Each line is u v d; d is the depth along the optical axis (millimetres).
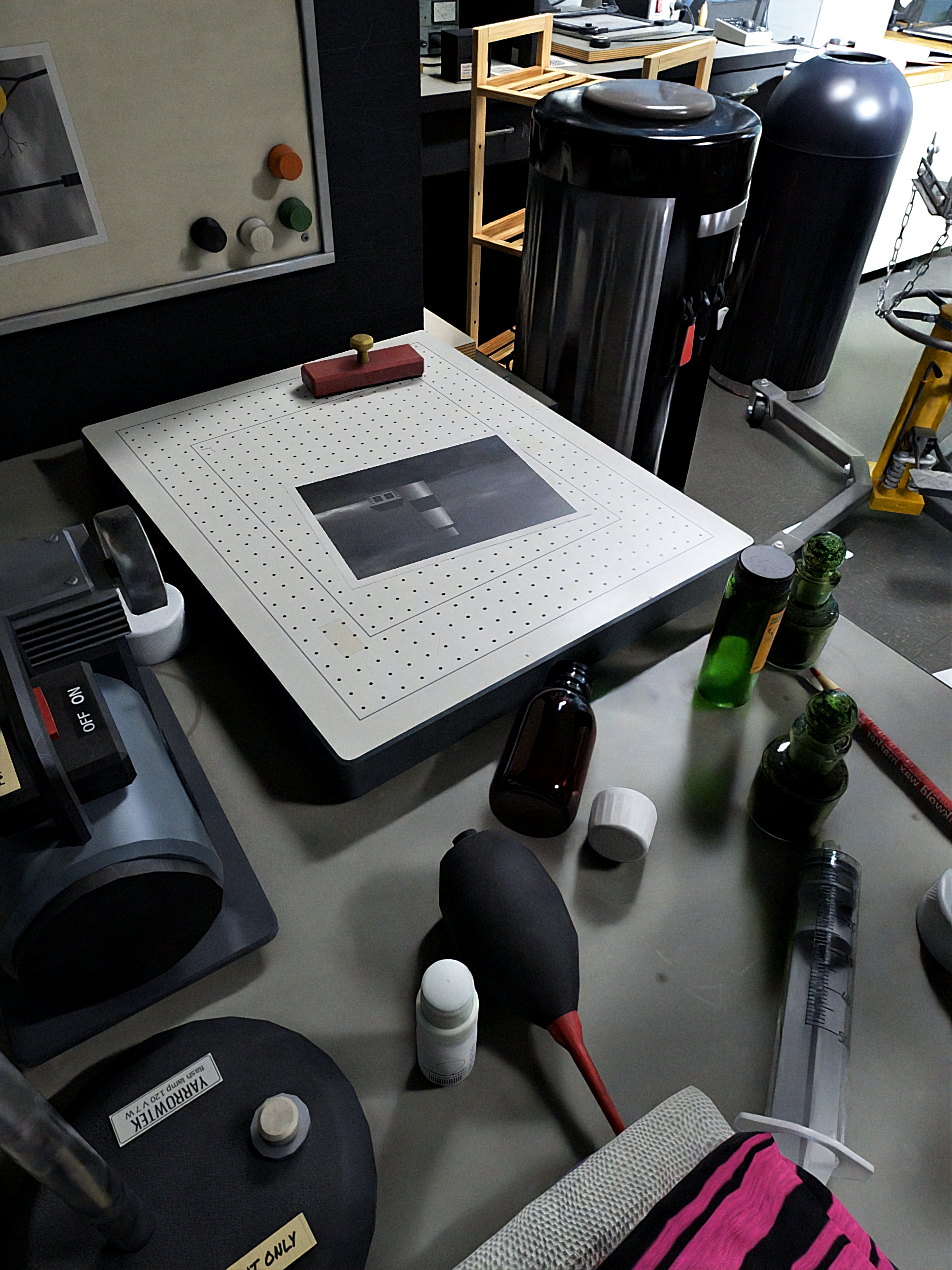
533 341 1151
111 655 389
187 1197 298
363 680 467
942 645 1867
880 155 2170
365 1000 376
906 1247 316
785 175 2249
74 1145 226
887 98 2106
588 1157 324
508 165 2182
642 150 937
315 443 642
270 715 494
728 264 1080
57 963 316
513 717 498
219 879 354
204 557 540
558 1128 341
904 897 421
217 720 490
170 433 646
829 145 2153
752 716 504
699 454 2411
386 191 759
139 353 714
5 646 313
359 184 741
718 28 2363
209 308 727
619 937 401
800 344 2509
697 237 1009
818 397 2676
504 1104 347
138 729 371
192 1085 325
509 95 1624
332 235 744
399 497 593
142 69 596
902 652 1847
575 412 1165
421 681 468
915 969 394
